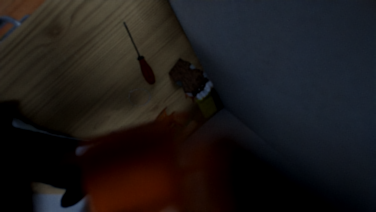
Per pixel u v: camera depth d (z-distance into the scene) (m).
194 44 0.329
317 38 0.102
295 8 0.099
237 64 0.227
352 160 0.165
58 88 0.267
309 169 0.297
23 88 0.242
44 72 0.244
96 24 0.240
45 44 0.224
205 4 0.183
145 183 0.058
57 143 0.285
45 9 0.203
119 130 0.087
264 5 0.117
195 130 0.591
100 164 0.056
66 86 0.272
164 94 0.399
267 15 0.121
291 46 0.124
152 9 0.267
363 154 0.144
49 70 0.245
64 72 0.257
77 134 0.341
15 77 0.229
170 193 0.060
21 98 0.249
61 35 0.227
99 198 0.055
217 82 0.399
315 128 0.179
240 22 0.154
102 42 0.259
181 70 0.325
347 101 0.117
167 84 0.384
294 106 0.182
